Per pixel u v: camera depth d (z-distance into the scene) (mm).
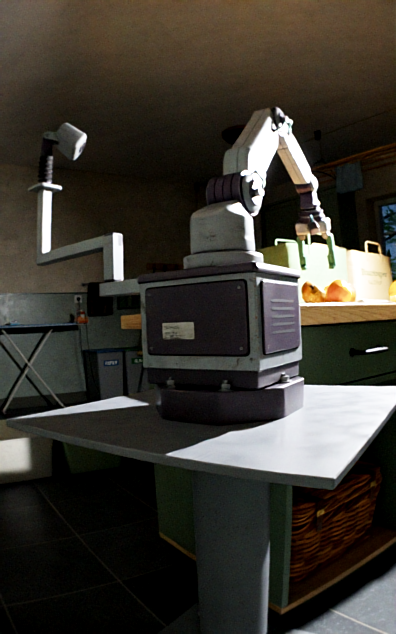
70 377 4696
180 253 5523
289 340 651
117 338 5027
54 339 4605
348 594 1097
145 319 672
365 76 2774
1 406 4227
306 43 2403
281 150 973
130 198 5139
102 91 3003
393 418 1312
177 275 633
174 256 5473
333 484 355
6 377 4289
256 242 5708
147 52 2508
